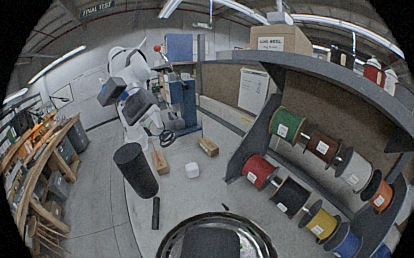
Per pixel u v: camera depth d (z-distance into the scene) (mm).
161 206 369
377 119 126
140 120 280
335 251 112
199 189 437
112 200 1132
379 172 89
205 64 903
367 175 118
